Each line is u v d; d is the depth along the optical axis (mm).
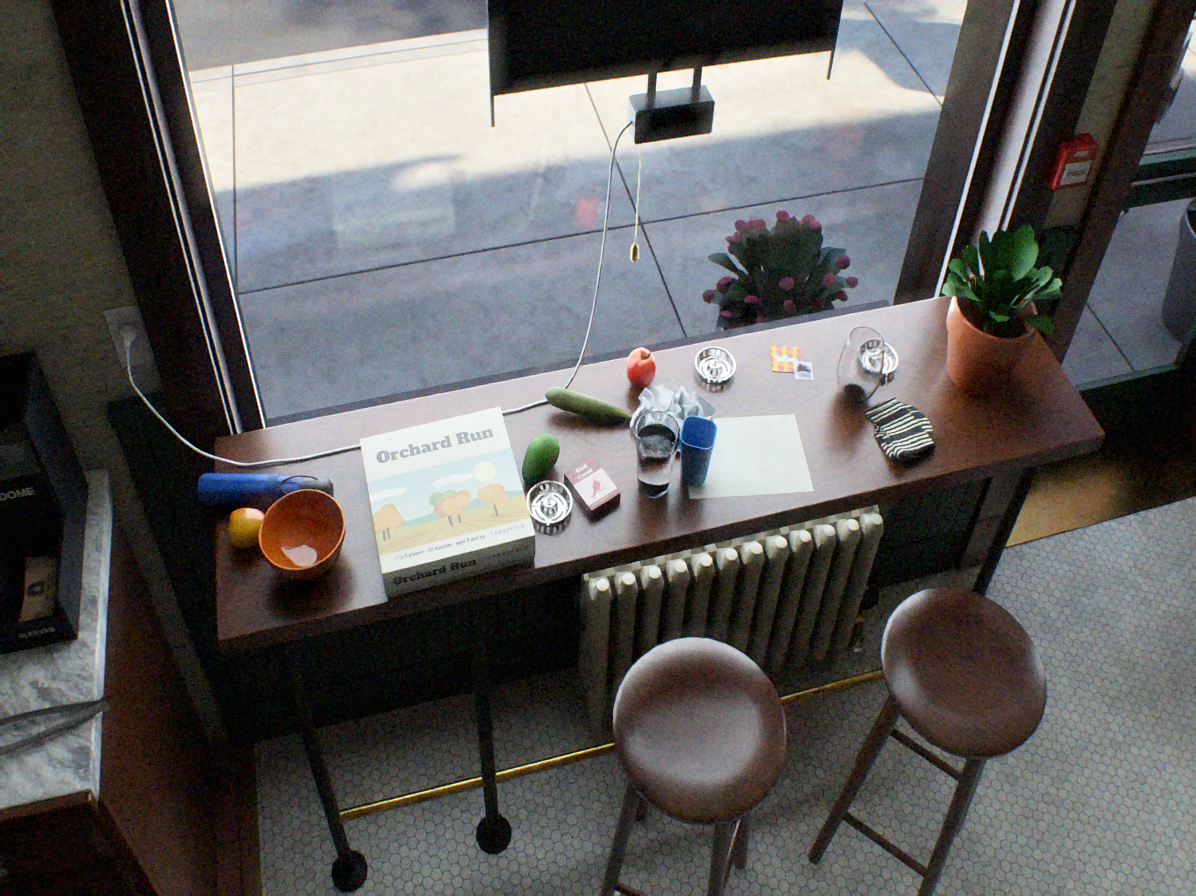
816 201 4098
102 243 1716
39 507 1768
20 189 1617
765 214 4039
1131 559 3085
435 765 2653
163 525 2129
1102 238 2325
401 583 1766
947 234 2381
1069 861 2524
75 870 1783
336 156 4204
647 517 1899
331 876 2472
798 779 2651
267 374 3465
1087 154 2120
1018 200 2187
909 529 2872
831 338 2191
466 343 3573
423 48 4711
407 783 2622
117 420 1905
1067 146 2107
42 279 1725
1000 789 2640
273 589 1786
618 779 2643
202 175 1779
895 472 1976
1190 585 3030
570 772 2651
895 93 4584
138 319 1820
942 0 5118
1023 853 2537
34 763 1632
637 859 2519
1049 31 1982
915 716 1991
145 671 2097
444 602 1815
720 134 4354
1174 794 2631
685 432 1922
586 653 2564
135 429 1958
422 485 1850
